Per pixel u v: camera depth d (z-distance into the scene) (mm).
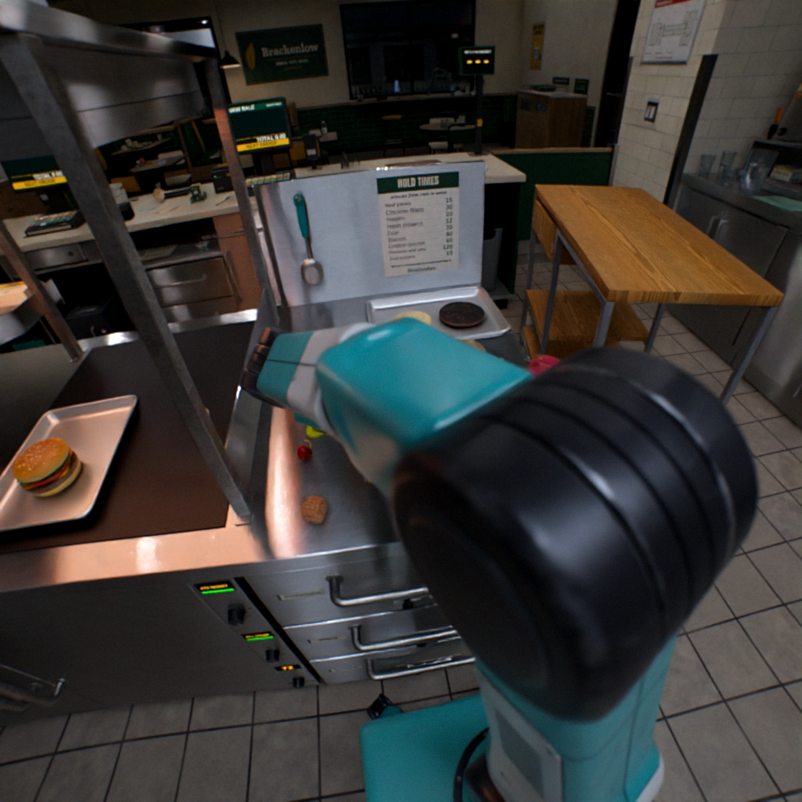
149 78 508
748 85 2045
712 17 1881
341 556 626
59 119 301
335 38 6504
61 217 2150
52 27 300
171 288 2338
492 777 266
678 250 1205
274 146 2190
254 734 1137
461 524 111
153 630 760
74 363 1052
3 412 910
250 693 1224
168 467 750
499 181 2242
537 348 2093
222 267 2319
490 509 100
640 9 2315
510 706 177
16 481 733
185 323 1164
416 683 1237
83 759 1094
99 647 785
